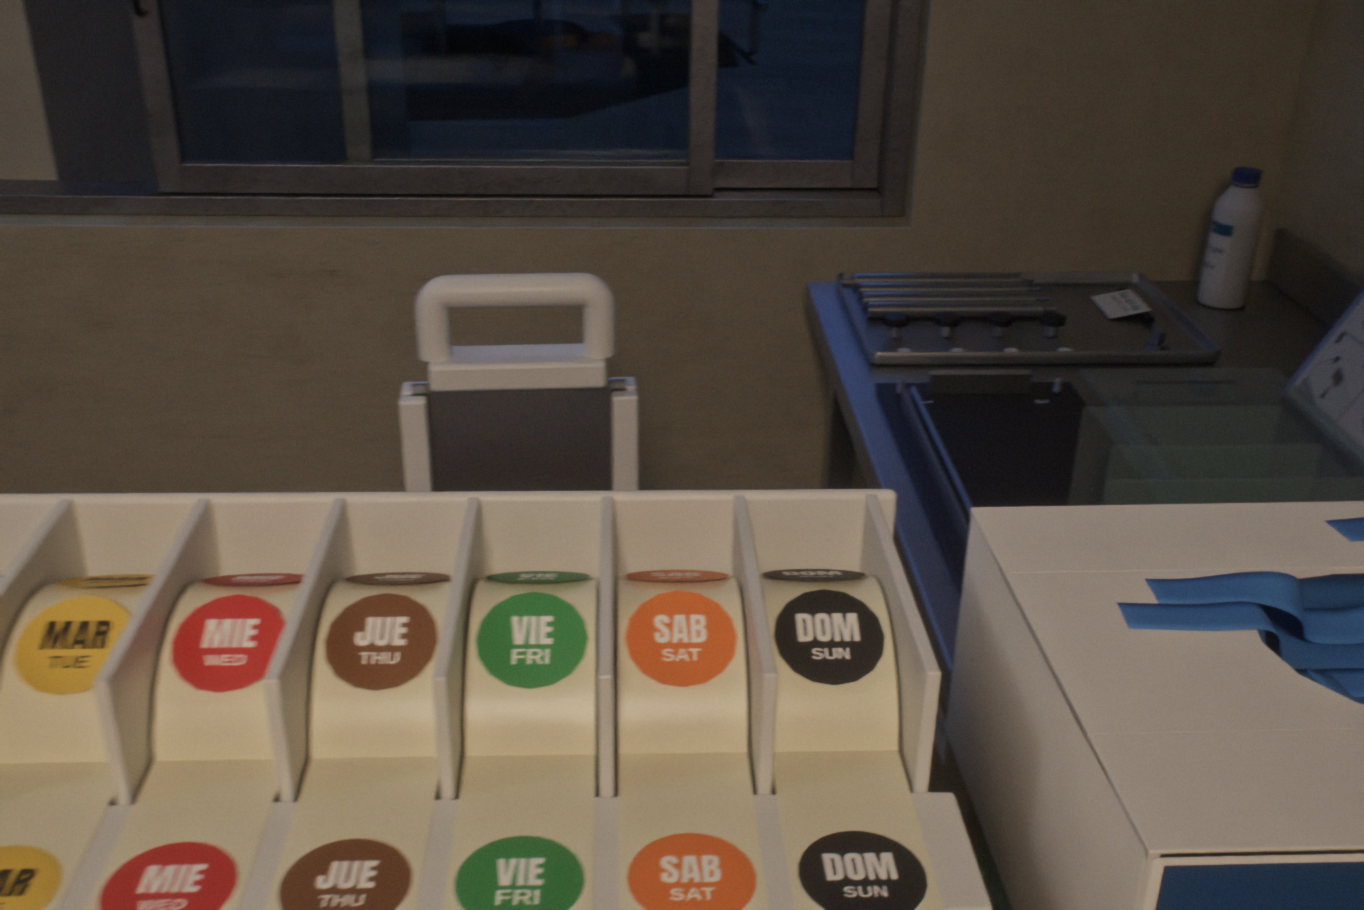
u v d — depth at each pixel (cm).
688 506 34.9
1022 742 31.3
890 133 213.0
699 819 28.4
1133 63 204.5
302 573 35.3
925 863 27.3
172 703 29.9
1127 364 178.7
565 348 94.3
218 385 220.9
